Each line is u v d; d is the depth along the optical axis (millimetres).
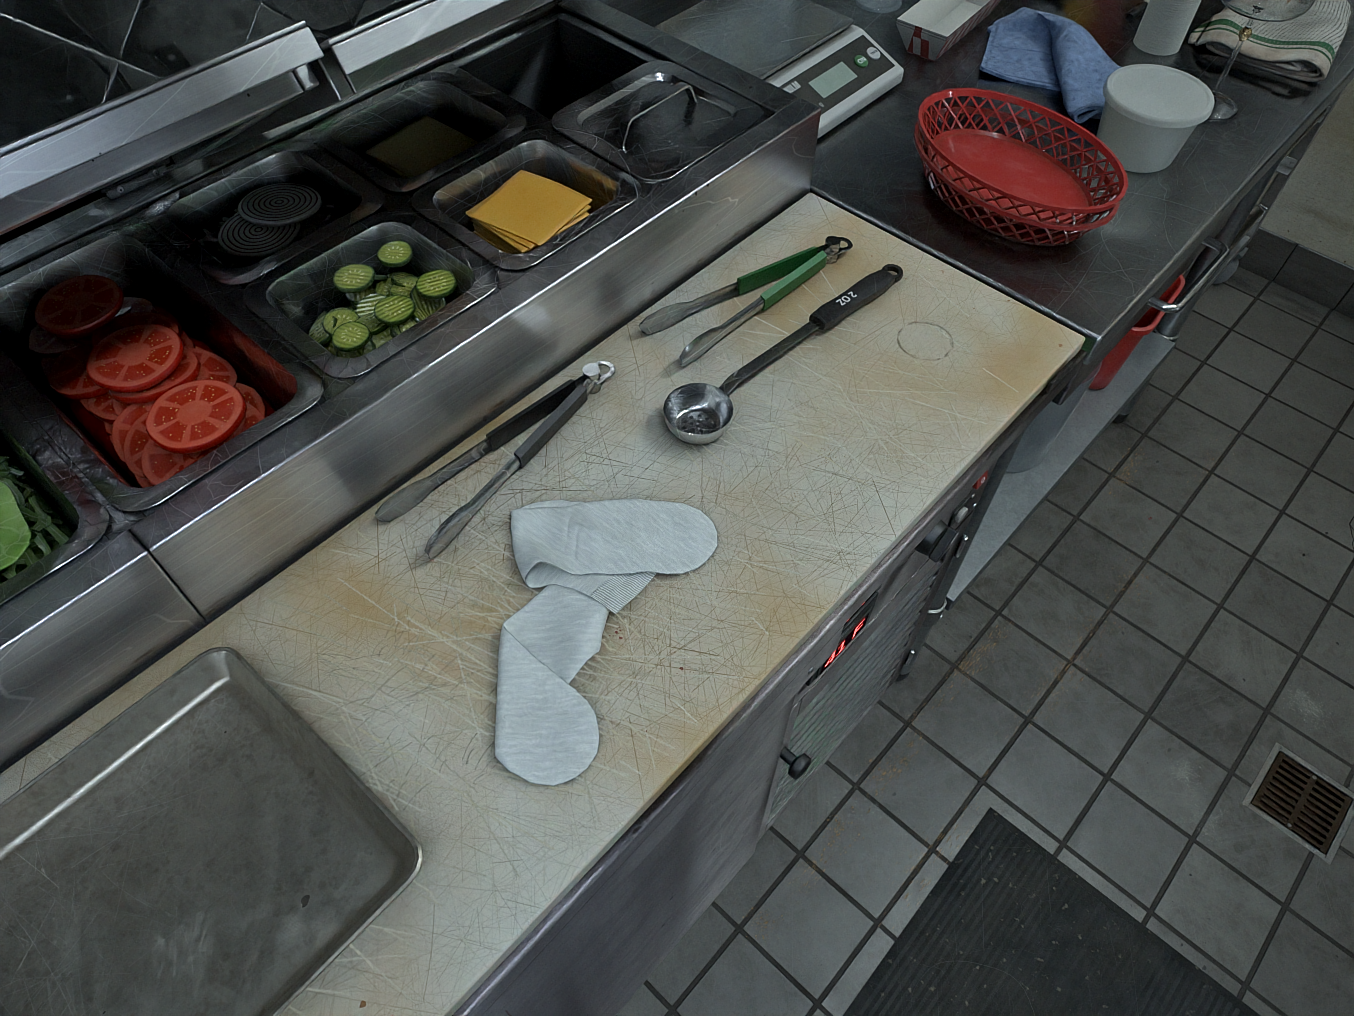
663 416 844
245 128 706
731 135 941
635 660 699
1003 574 1853
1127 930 1460
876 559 756
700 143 932
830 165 1117
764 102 976
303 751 650
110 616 644
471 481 798
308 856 611
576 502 780
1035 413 892
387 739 660
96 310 794
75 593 617
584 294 844
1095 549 1890
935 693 1700
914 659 1641
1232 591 1834
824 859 1524
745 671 694
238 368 833
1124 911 1478
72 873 604
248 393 788
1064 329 915
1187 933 1461
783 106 973
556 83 1149
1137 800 1586
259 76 547
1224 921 1472
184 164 840
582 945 828
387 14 587
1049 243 1024
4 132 793
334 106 965
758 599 731
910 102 1200
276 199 890
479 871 607
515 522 761
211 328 823
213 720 667
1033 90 1220
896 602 1131
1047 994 1406
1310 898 1494
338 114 960
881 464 812
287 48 554
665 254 906
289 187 905
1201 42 1270
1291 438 2071
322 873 605
